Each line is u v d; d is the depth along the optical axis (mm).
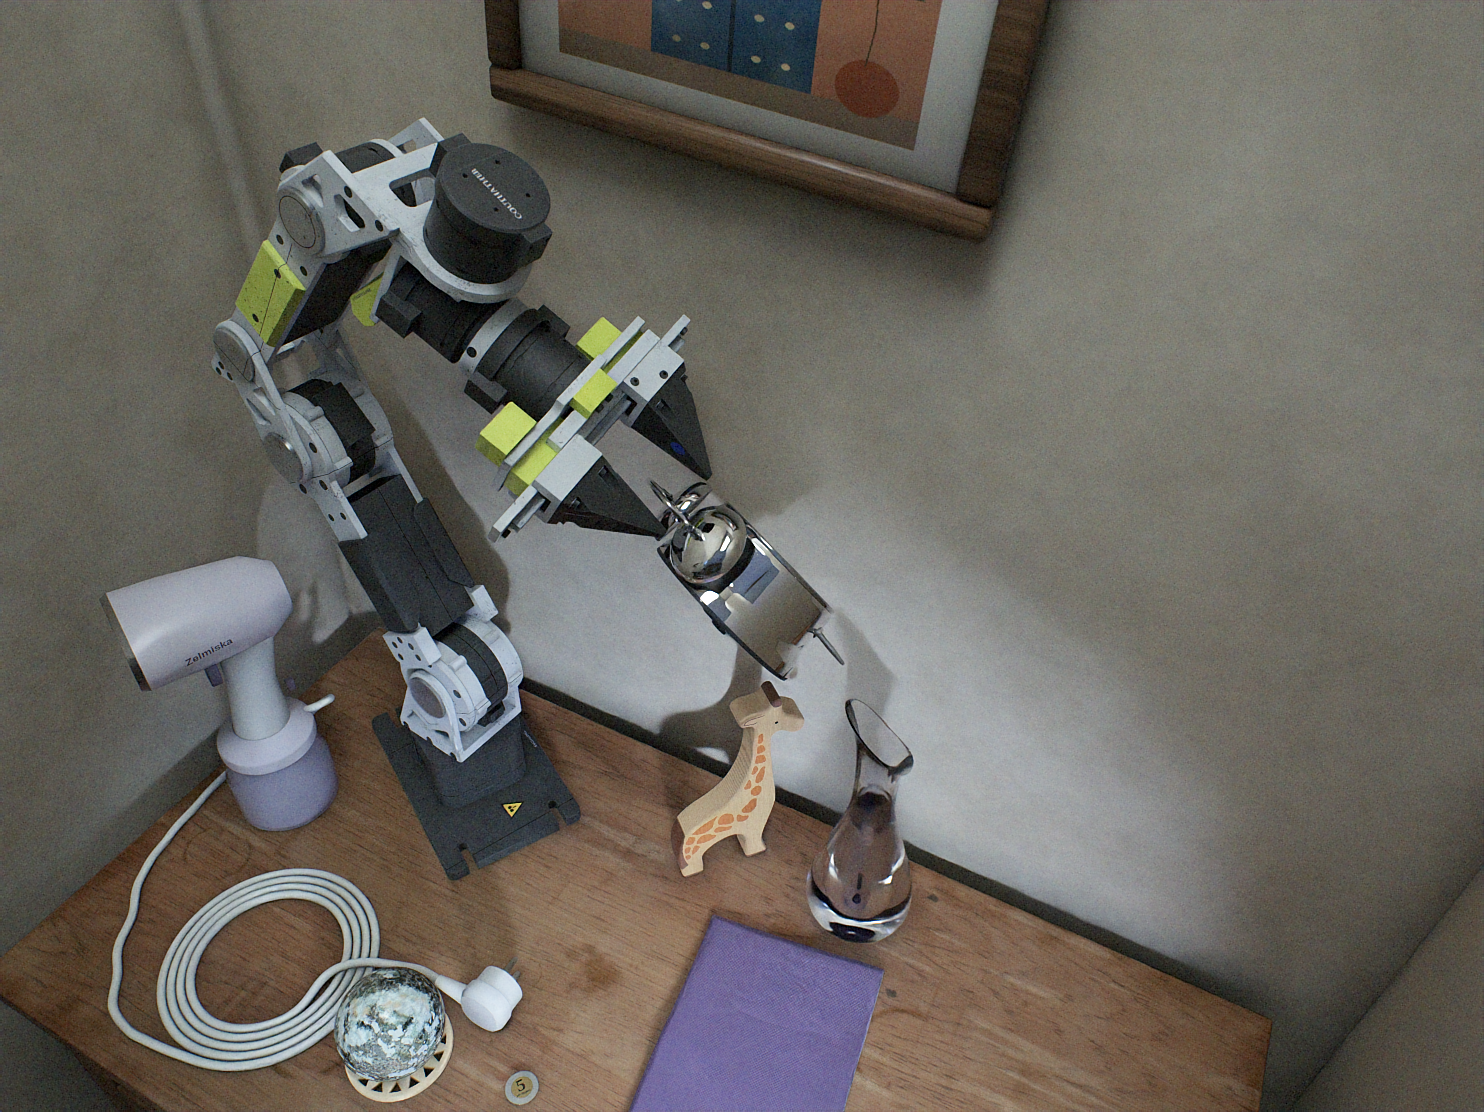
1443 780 700
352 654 1158
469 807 998
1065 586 753
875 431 754
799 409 775
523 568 1040
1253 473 643
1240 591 691
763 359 765
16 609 859
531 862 968
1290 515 647
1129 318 625
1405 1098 709
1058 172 597
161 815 1065
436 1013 803
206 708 1073
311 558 1137
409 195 681
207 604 829
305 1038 839
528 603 1070
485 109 755
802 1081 824
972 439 721
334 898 929
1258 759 760
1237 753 765
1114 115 567
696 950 907
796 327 736
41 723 912
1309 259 563
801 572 867
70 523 877
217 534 1015
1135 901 902
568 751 1065
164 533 962
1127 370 643
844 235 680
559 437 655
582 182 751
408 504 882
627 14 639
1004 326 664
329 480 832
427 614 890
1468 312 542
